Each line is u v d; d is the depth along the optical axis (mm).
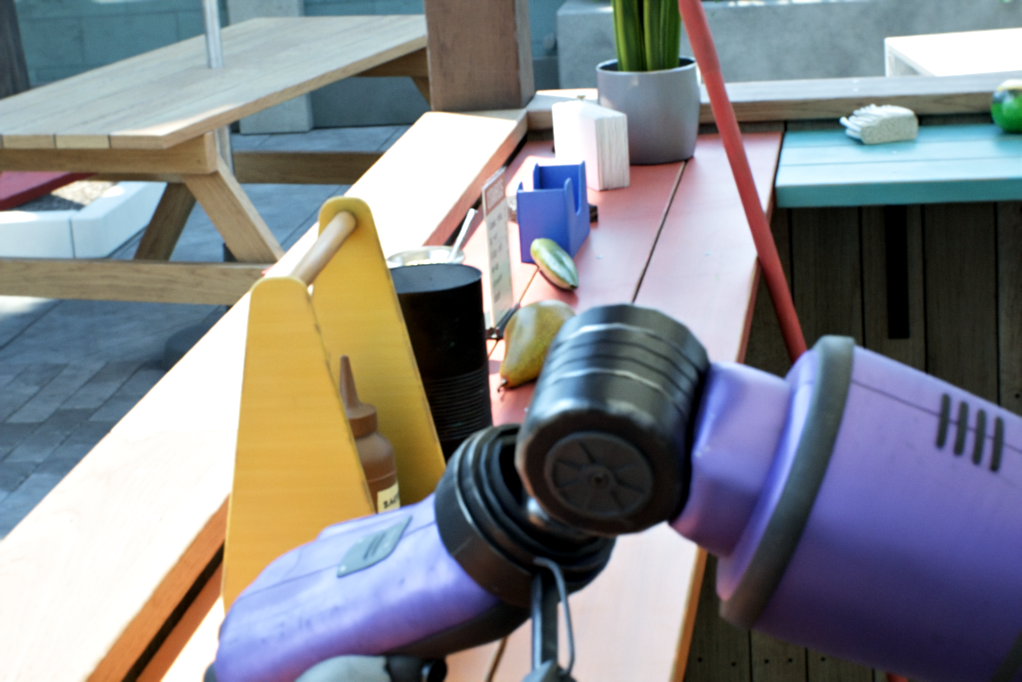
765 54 8343
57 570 1787
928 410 1071
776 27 8311
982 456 1060
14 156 5429
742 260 2786
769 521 1053
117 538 1848
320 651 1173
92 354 6281
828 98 3520
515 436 1165
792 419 1065
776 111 3537
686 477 1074
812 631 1078
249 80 5689
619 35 3338
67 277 5464
